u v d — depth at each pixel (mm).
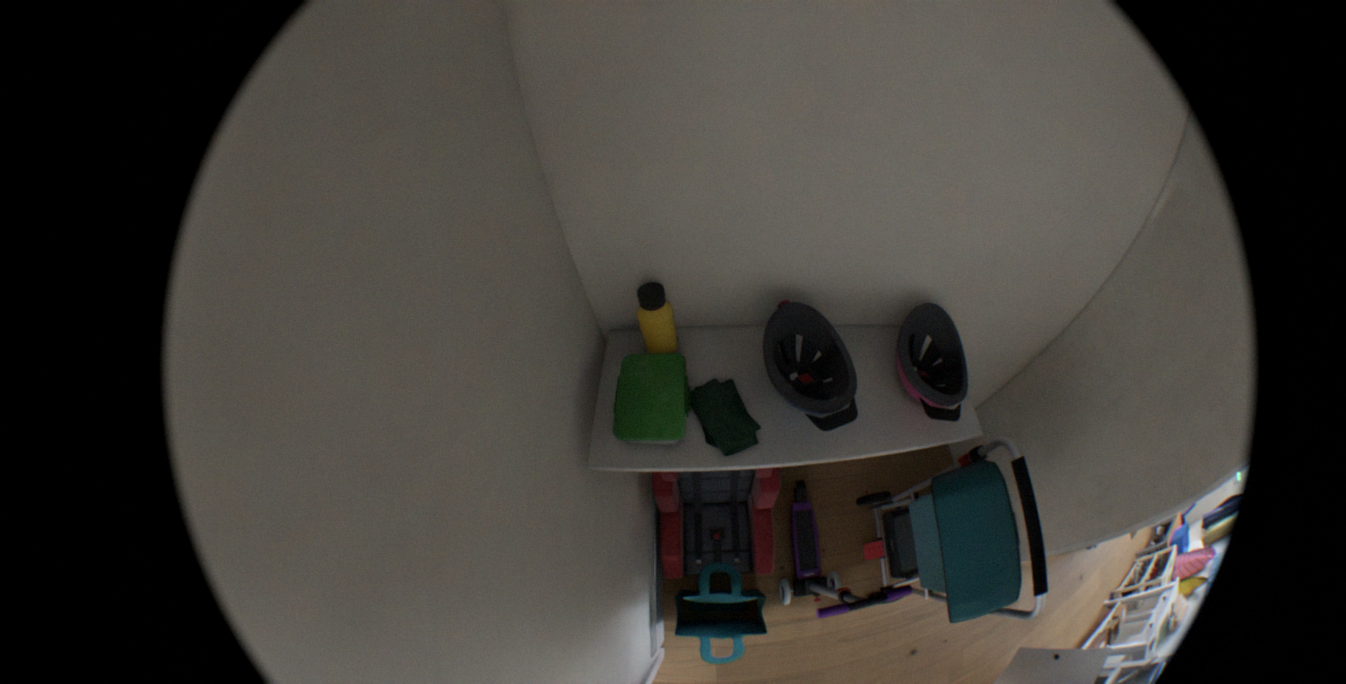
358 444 116
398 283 157
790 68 265
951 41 171
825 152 366
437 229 192
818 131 339
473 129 201
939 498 526
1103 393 495
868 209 443
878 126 319
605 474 665
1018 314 646
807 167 389
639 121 327
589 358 612
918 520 809
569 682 289
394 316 156
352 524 93
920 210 430
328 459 87
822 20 200
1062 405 701
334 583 58
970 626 852
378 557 106
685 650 966
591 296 601
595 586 500
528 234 358
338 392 103
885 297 621
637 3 184
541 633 279
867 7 169
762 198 438
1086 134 167
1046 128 214
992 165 321
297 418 67
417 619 114
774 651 954
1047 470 739
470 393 254
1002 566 361
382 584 98
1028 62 133
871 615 1007
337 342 103
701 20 212
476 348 266
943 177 367
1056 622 630
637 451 533
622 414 509
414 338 180
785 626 1021
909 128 311
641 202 437
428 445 189
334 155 64
